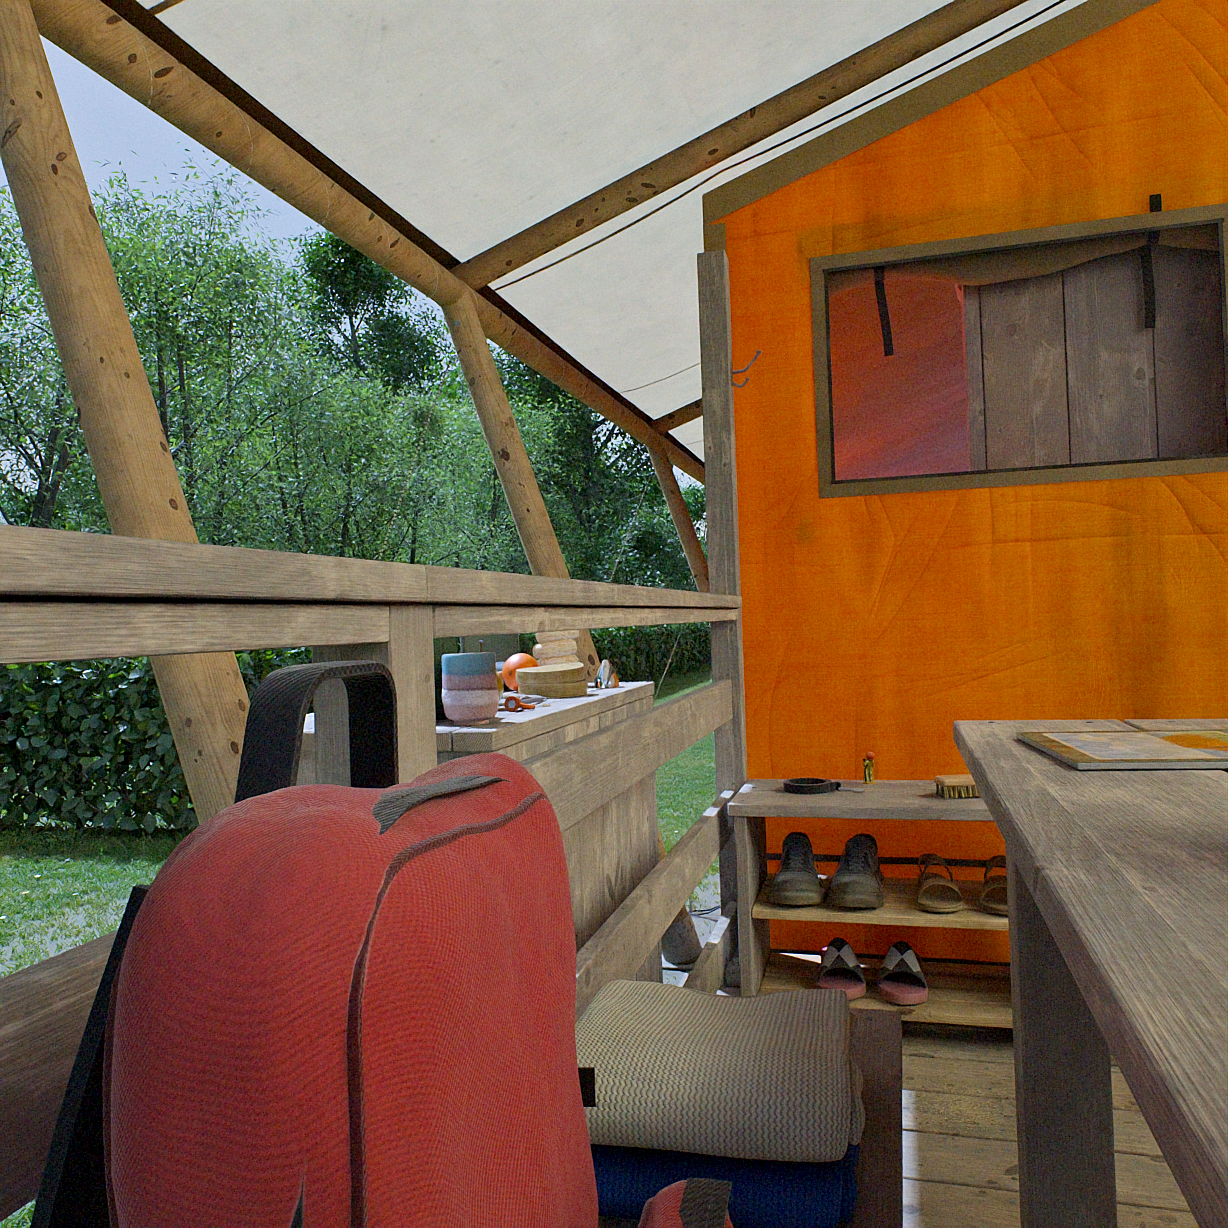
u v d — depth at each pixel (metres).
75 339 1.209
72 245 1.227
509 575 0.914
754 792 2.217
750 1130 0.688
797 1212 0.682
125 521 1.185
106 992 0.330
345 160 2.206
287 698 0.361
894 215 2.429
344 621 0.657
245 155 1.824
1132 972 0.376
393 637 0.721
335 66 1.892
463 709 1.363
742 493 2.528
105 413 1.198
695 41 2.261
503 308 3.244
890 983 2.103
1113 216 2.294
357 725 0.436
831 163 2.472
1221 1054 0.306
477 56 2.004
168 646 0.496
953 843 2.383
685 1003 0.910
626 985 0.965
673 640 13.835
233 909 0.288
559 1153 0.391
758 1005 0.897
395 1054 0.295
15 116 1.239
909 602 2.414
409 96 2.046
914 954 2.147
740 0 2.163
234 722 1.174
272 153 1.871
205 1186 0.273
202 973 0.280
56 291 1.216
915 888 2.210
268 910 0.287
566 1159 0.402
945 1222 1.432
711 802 4.712
